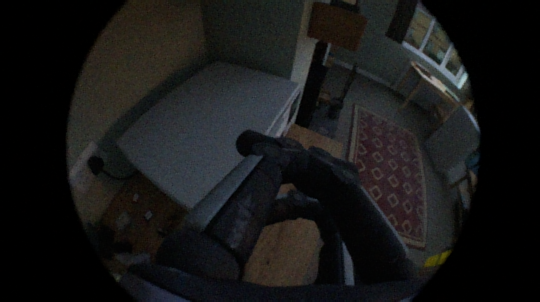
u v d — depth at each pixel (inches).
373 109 77.50
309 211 3.83
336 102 65.60
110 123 11.10
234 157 10.56
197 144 10.88
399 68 85.36
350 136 62.49
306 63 24.07
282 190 16.92
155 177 8.96
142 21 9.21
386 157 57.75
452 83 63.42
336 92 82.16
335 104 66.38
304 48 18.51
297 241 13.82
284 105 14.34
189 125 11.88
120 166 13.80
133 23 8.42
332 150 20.84
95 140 9.70
